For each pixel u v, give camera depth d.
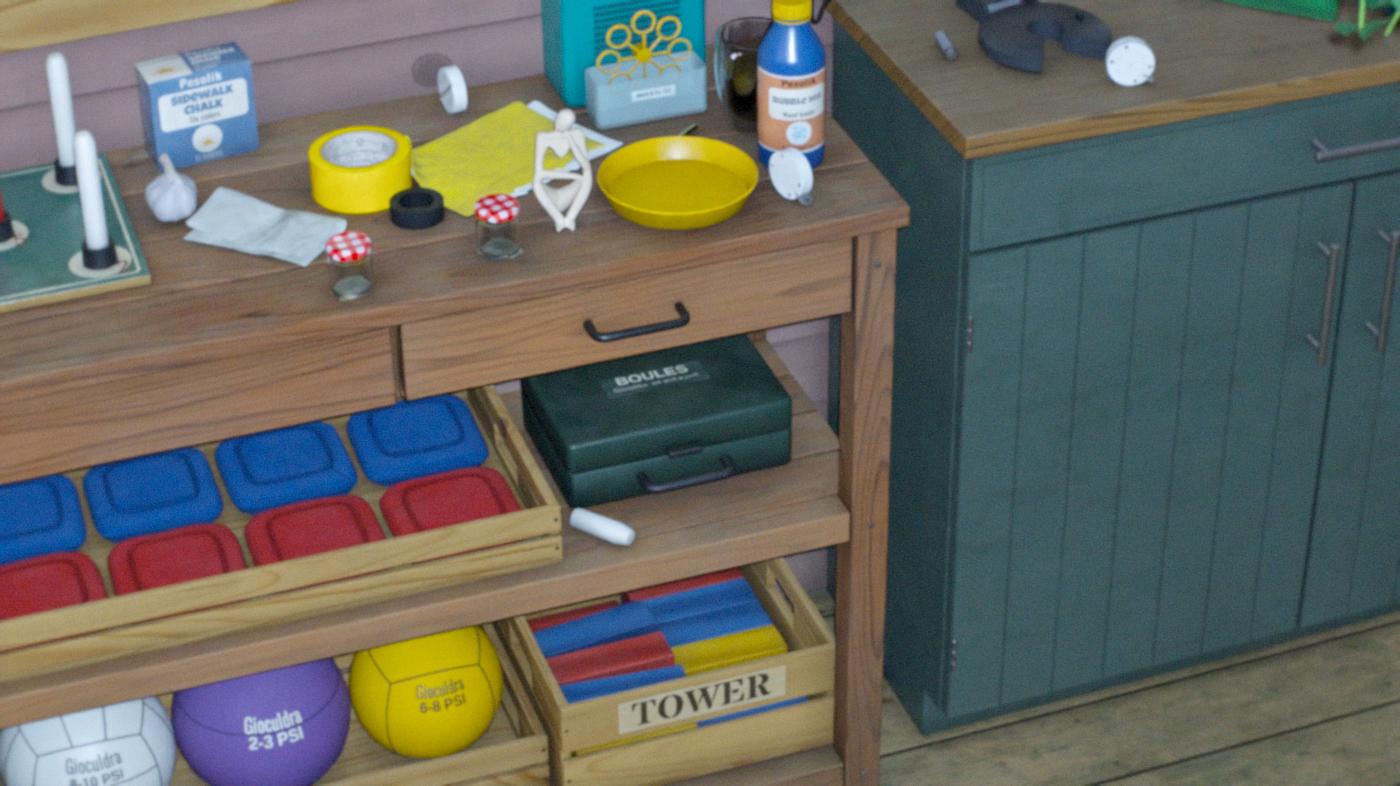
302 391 2.844
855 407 3.084
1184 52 3.162
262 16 3.116
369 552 3.002
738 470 3.223
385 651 3.284
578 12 3.077
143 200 2.995
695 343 3.300
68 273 2.846
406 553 3.019
